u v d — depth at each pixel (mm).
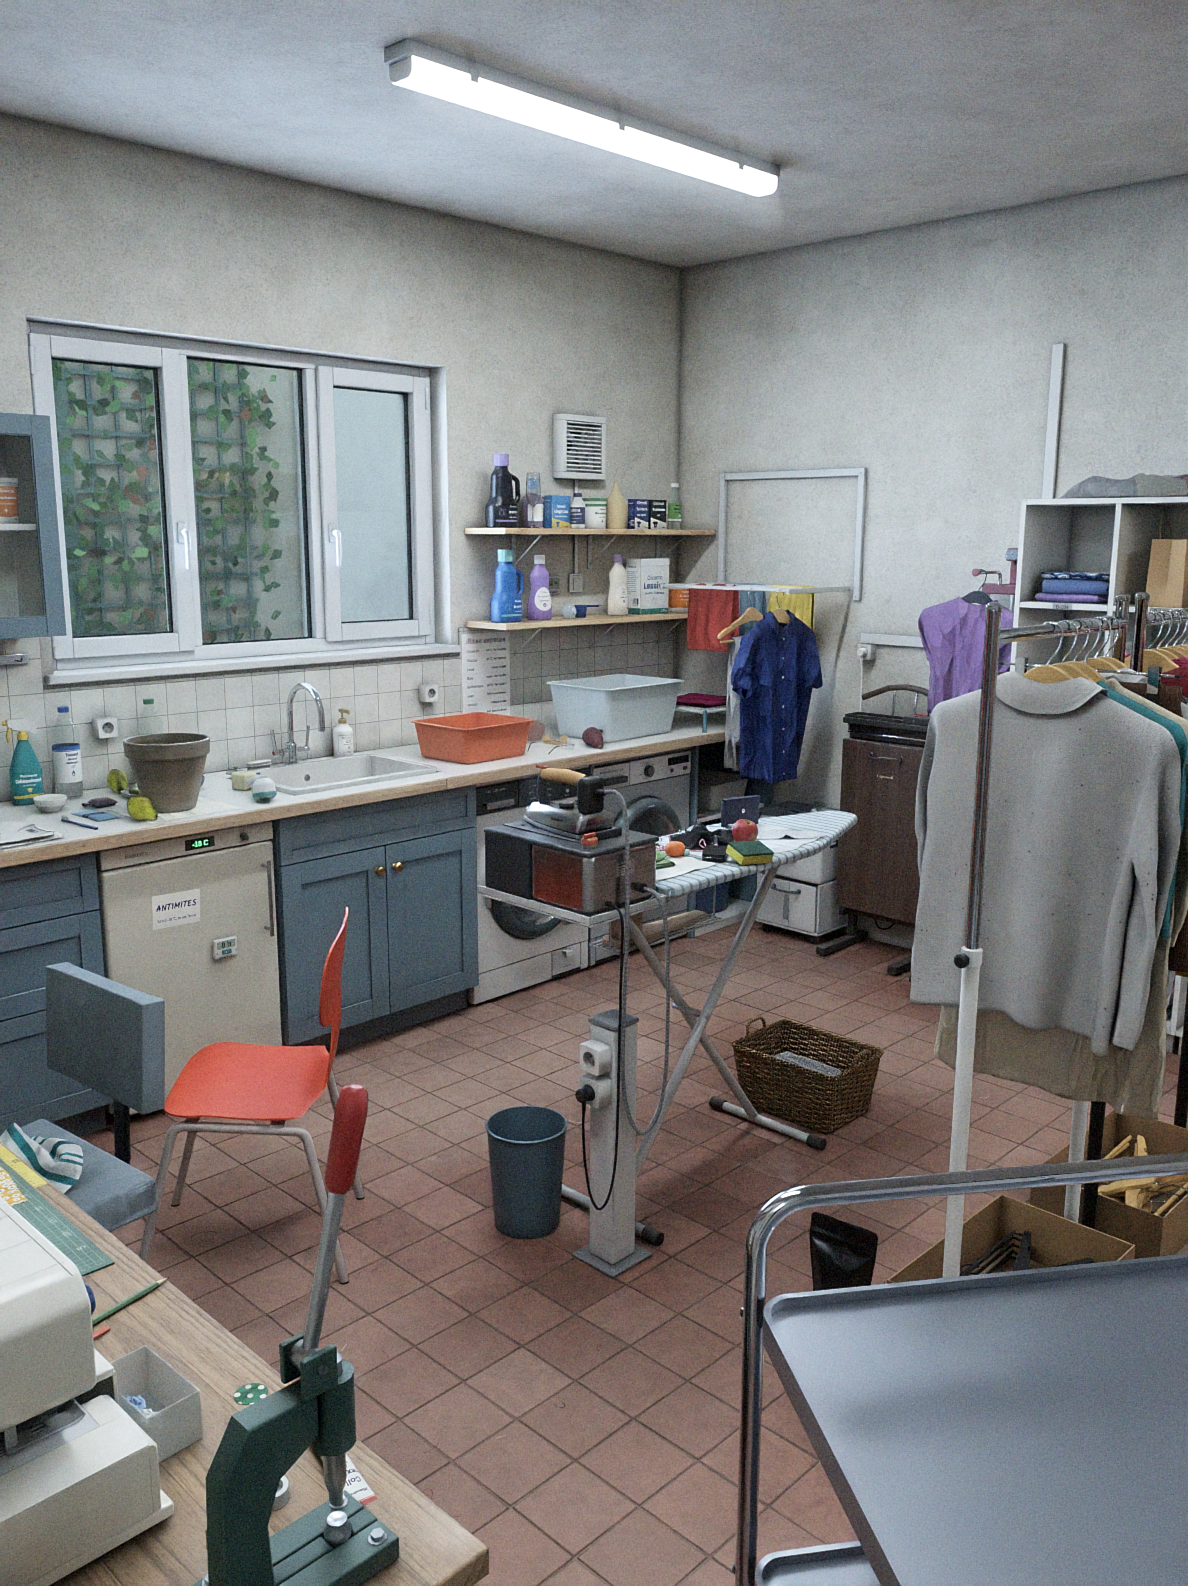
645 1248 3130
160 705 4270
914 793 5073
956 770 2459
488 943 4709
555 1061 4240
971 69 3306
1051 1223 2781
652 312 5686
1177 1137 3196
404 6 2925
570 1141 3684
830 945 5327
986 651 2156
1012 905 2432
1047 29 3044
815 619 5533
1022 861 2398
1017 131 3810
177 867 3734
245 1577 1120
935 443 5027
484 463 5124
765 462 5604
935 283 4935
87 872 3532
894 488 5179
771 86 3437
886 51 3186
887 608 5278
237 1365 1493
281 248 4361
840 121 3724
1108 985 2300
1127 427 4505
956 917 2501
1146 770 2207
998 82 3400
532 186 4431
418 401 4941
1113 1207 2839
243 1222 3242
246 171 4232
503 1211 3170
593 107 3563
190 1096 2962
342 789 4153
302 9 2944
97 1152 2543
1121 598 2508
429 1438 2471
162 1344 1531
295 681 4630
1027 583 4467
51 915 3476
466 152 4040
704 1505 2302
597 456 5519
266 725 4570
